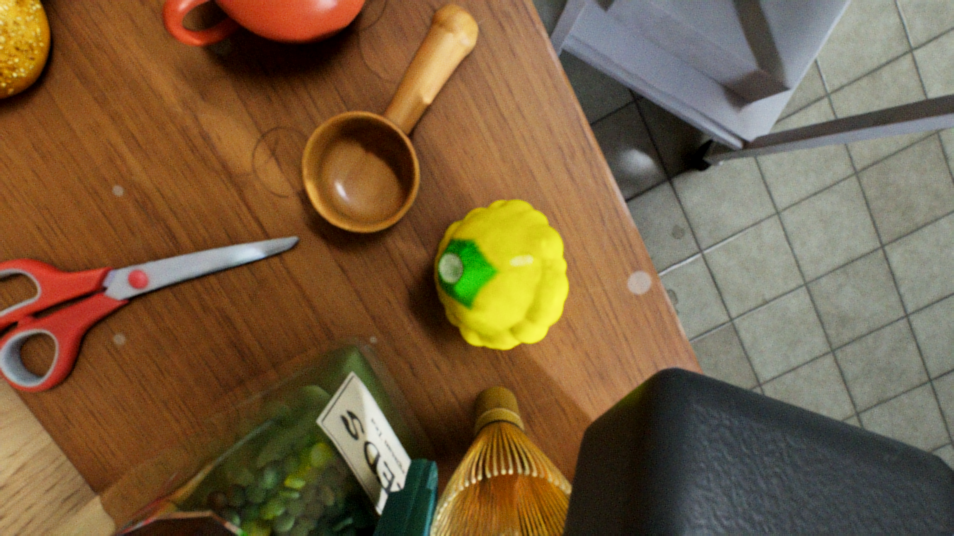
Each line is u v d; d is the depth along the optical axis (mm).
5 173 244
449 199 246
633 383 268
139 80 234
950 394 1128
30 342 262
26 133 239
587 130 240
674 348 263
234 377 267
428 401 270
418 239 251
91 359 264
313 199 219
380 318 260
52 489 262
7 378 255
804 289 1075
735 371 1116
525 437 203
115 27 229
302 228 249
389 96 236
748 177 1024
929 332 1096
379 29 230
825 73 981
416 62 211
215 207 247
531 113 238
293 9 183
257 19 186
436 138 240
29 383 256
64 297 246
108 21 229
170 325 260
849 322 1091
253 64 233
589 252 252
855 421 1142
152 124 239
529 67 233
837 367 1114
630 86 809
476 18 229
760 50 675
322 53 232
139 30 230
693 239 1052
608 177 244
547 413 271
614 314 259
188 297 257
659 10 669
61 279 244
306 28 192
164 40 231
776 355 1108
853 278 1070
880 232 1049
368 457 189
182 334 261
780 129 1004
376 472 190
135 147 241
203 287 256
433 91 216
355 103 237
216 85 235
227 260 246
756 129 793
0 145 241
